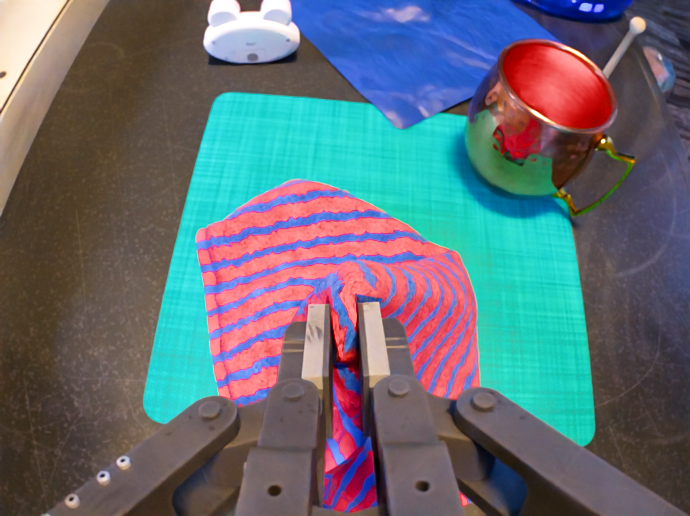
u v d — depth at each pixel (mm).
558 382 282
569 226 333
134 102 357
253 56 373
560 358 289
